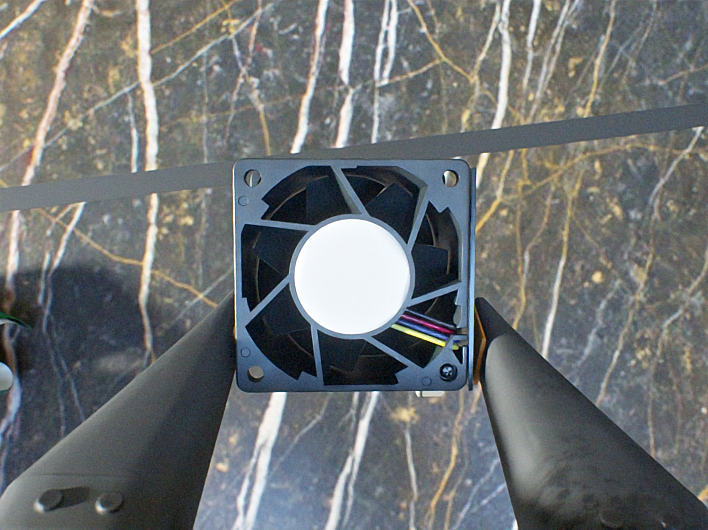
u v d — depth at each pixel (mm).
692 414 319
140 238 331
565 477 119
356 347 169
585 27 347
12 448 316
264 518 312
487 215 333
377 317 157
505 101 341
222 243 331
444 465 315
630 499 114
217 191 334
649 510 112
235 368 167
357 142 338
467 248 156
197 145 338
